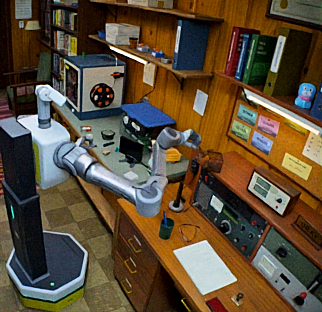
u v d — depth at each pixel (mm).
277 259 1151
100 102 2436
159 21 2031
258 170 1229
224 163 1510
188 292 1199
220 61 1607
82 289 1894
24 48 5216
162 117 2094
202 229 1527
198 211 1628
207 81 1752
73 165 1274
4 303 1894
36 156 1374
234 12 1410
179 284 1249
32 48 5279
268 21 1238
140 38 2319
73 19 2820
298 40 1027
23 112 4568
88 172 1231
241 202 1314
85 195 2929
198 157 1657
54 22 3383
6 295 1950
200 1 1611
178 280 1255
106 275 2150
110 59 2506
